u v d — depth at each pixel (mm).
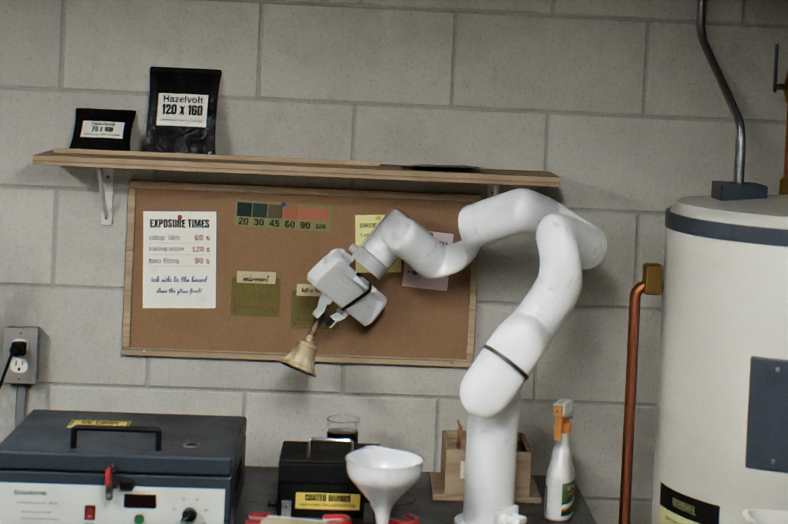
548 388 3225
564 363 3225
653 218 3229
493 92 3205
